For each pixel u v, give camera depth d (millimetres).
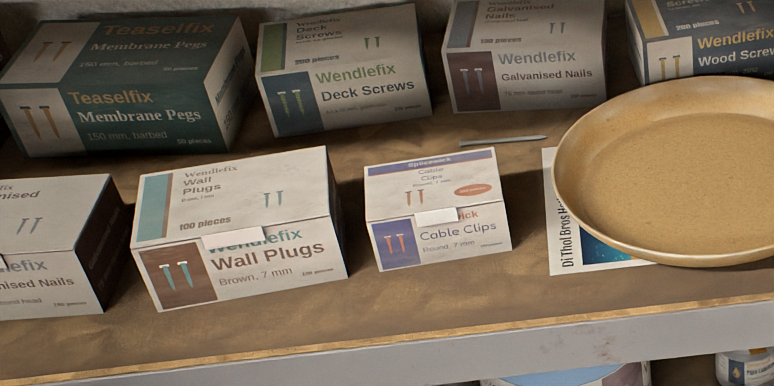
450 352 900
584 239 963
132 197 1050
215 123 1071
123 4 1192
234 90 1110
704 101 1072
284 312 925
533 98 1101
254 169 959
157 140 1085
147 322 928
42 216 931
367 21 1122
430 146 1077
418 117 1112
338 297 933
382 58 1071
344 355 893
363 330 903
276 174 952
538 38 1078
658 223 960
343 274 947
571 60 1076
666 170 1012
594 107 1104
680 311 895
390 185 952
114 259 963
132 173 1077
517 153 1059
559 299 913
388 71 1079
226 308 934
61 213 933
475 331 894
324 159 963
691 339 912
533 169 1040
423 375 912
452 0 1213
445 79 1159
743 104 1066
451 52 1074
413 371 909
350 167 1061
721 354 1361
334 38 1103
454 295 925
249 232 905
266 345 899
